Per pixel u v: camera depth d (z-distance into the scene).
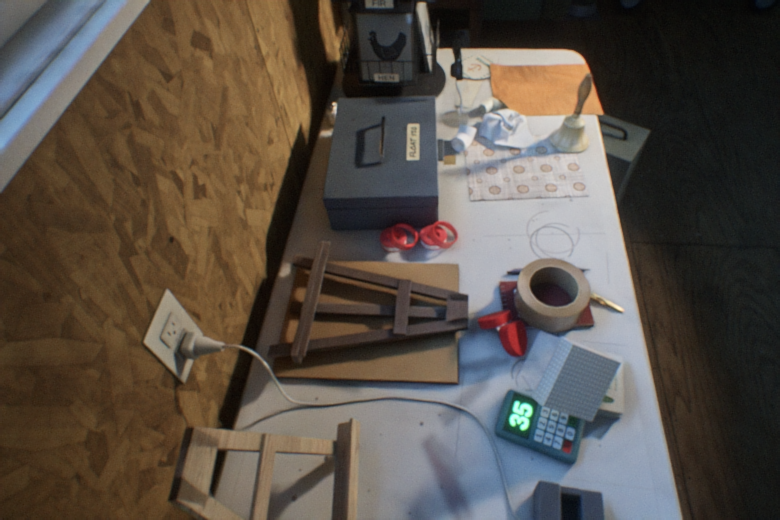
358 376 0.775
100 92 0.479
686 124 2.209
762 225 1.859
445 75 1.237
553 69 1.242
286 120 0.992
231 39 0.745
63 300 0.443
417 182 0.903
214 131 0.703
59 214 0.435
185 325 0.641
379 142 0.971
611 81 2.414
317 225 0.971
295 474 0.701
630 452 0.701
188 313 0.652
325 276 0.889
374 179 0.911
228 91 0.741
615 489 0.673
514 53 1.293
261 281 0.894
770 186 1.973
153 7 0.556
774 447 1.395
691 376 1.525
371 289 0.869
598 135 1.094
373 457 0.710
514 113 1.124
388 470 0.699
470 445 0.715
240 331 0.814
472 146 1.085
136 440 0.554
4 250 0.384
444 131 1.121
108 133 0.492
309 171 1.061
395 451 0.714
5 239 0.384
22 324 0.402
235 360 0.799
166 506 0.618
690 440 1.414
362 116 1.020
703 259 1.779
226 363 0.768
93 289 0.479
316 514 0.669
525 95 1.185
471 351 0.801
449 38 2.388
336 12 1.350
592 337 0.807
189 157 0.641
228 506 0.680
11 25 0.436
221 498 0.686
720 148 2.111
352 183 0.907
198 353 0.627
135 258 0.540
